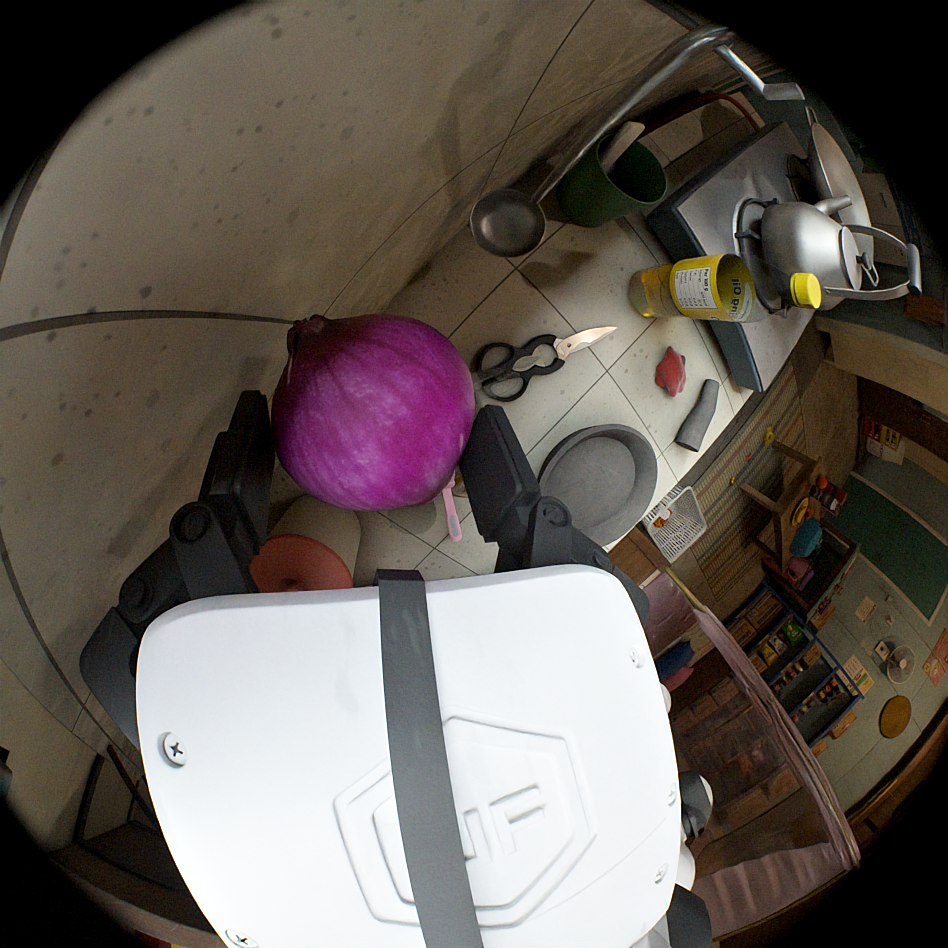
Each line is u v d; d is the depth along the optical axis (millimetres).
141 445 74
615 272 335
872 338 583
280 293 104
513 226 219
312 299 139
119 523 78
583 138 78
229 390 124
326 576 357
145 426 71
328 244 104
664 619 1458
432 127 68
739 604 2448
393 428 73
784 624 1904
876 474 1487
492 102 67
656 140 205
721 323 326
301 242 85
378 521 485
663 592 1327
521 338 377
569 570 60
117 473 66
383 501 88
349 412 69
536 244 212
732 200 192
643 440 409
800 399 1327
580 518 503
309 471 78
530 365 396
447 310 350
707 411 409
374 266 180
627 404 436
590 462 454
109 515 69
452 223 241
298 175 51
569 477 462
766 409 1341
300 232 79
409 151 77
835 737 804
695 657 1912
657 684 51
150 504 101
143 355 52
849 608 1419
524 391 400
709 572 1996
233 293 74
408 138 67
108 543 73
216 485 56
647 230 299
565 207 276
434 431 80
